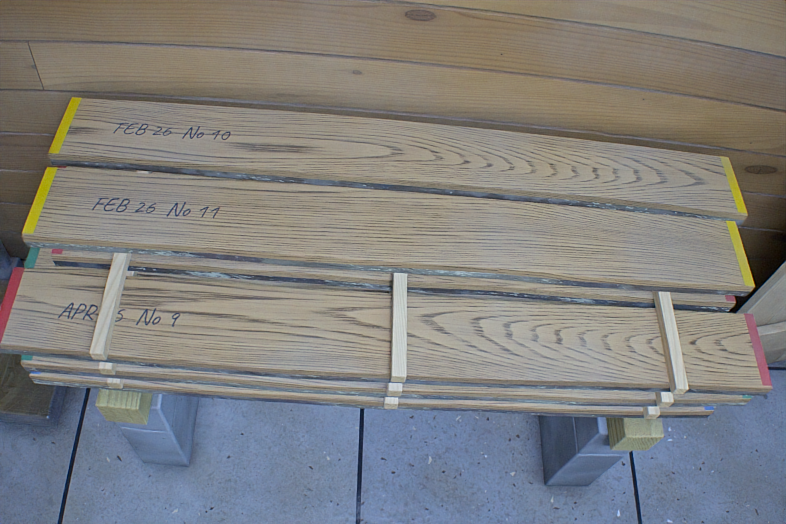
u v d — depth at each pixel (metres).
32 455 1.340
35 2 0.989
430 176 1.105
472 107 1.177
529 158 1.151
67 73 1.115
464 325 1.017
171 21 1.031
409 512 1.368
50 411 1.322
